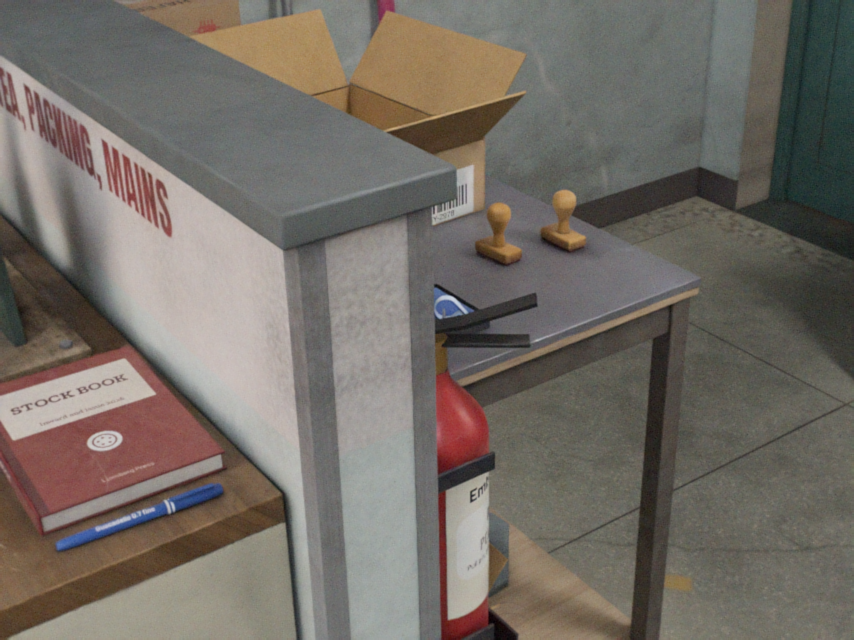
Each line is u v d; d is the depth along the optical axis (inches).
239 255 39.63
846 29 133.97
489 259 63.32
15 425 44.62
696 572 88.74
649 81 138.06
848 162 138.87
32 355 49.33
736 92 140.33
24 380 47.44
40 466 42.28
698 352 116.74
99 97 44.36
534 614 74.42
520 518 94.81
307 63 74.80
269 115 42.07
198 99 43.81
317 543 41.09
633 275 61.29
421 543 43.76
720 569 88.97
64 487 41.15
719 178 146.43
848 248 136.26
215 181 37.48
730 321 122.02
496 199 70.35
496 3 121.31
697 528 93.21
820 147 141.52
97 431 44.14
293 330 37.65
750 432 104.54
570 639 72.45
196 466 42.58
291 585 43.79
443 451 45.66
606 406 108.70
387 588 43.71
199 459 42.45
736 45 138.32
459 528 47.47
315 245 36.02
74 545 39.43
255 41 73.22
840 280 129.40
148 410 45.31
